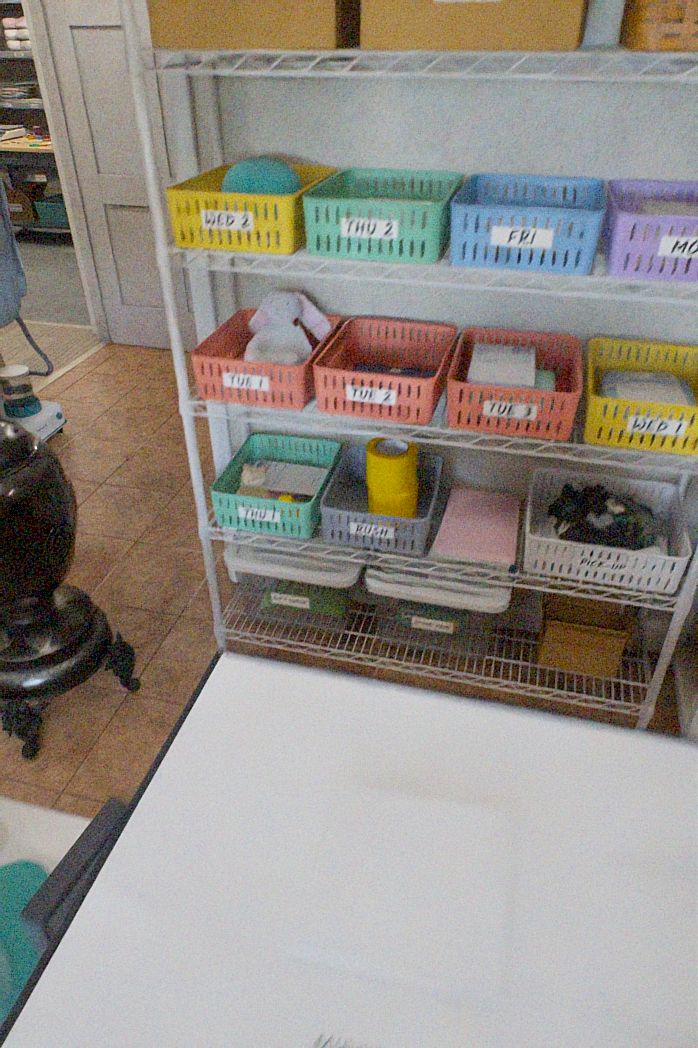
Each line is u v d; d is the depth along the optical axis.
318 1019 0.399
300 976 0.417
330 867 0.465
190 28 1.275
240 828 0.492
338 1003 0.405
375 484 1.816
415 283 1.394
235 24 1.256
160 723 1.992
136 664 2.173
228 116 1.668
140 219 3.811
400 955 0.422
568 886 0.459
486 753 0.541
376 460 1.775
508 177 1.552
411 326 1.790
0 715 2.016
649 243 1.261
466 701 0.582
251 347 1.802
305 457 2.086
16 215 6.114
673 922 0.440
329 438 2.087
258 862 0.473
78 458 3.182
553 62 1.428
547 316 1.739
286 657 2.194
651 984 0.412
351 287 1.821
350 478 2.052
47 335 4.403
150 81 3.398
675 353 1.712
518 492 2.030
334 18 1.220
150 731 1.969
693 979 0.414
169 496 2.929
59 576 1.761
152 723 1.992
